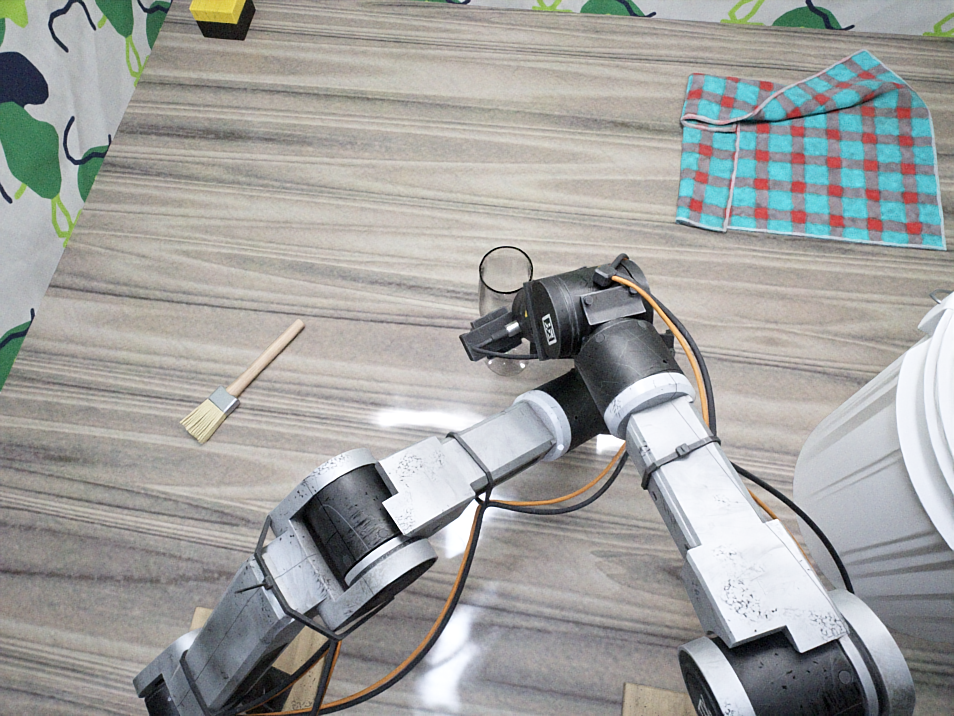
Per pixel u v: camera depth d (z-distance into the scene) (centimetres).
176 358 87.4
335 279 90.6
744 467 78.3
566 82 101.2
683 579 37.9
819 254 88.2
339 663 72.7
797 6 99.7
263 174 97.7
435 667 72.0
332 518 44.7
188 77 105.5
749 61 100.9
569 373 57.0
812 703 32.2
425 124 99.6
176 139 101.0
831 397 80.9
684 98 98.9
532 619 73.3
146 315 90.0
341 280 90.5
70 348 88.7
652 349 42.5
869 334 83.7
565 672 71.2
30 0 83.9
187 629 74.8
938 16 97.9
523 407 53.3
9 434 84.6
